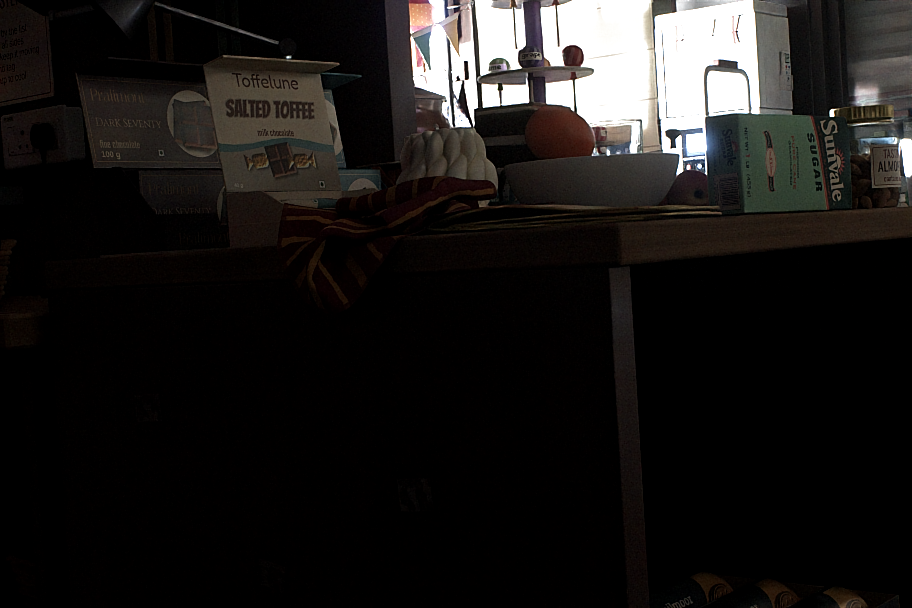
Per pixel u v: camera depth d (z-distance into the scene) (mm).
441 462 1090
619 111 6197
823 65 5633
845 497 1515
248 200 1251
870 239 1293
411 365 1102
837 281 1502
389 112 1832
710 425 1612
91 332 1357
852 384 1500
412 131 1860
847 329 1499
